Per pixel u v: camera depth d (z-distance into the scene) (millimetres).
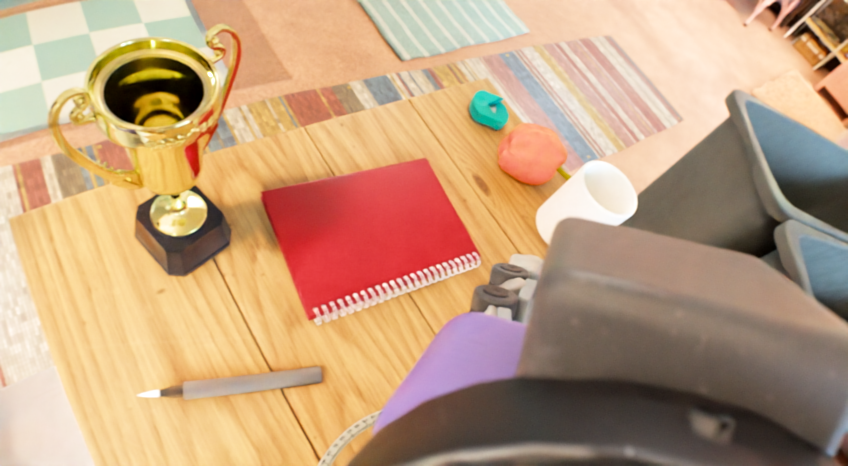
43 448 415
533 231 595
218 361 399
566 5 2521
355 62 1733
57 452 418
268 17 1699
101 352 369
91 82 260
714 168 784
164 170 309
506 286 139
